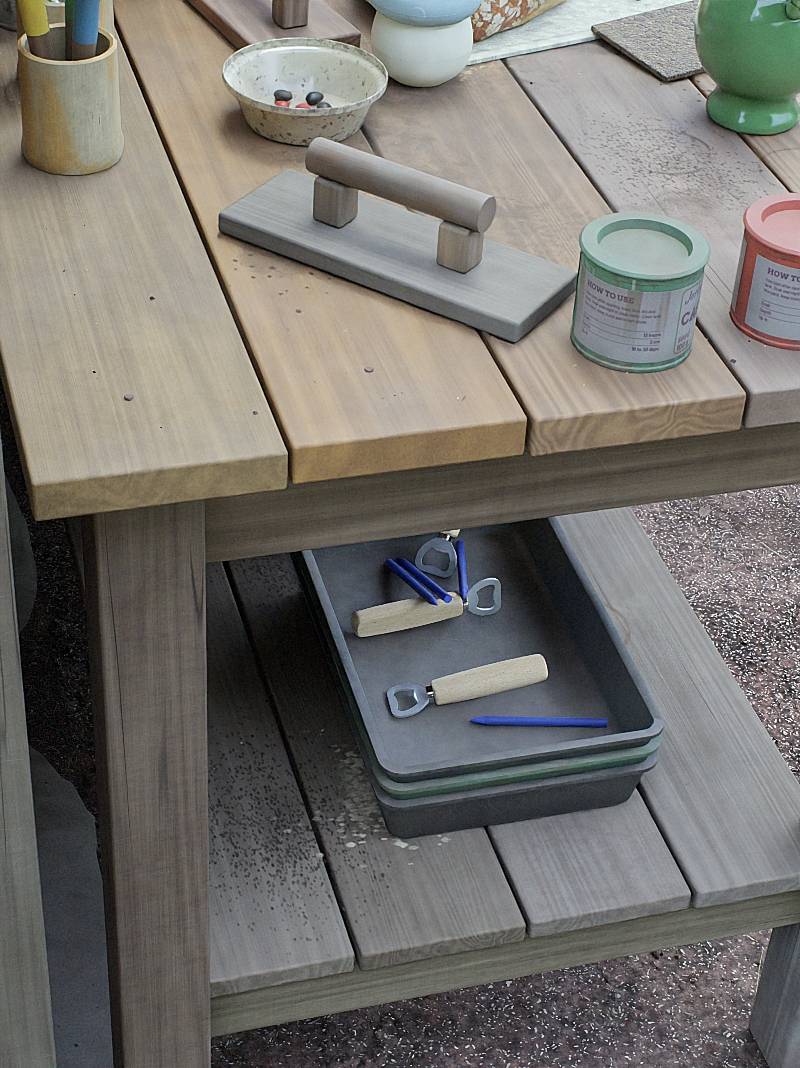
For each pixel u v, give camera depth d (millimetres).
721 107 1543
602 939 1662
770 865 1669
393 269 1320
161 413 1206
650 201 1449
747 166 1500
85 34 1382
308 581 1811
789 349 1297
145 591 1269
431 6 1514
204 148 1480
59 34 1438
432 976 1629
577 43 1661
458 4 1521
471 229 1301
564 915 1615
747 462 1375
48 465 1159
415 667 1778
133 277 1330
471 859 1657
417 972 1621
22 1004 1359
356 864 1647
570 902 1626
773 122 1534
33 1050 1391
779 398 1266
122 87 1555
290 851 1655
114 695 1315
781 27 1467
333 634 1726
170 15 1665
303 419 1208
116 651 1293
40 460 1162
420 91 1574
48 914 1950
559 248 1388
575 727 1727
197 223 1404
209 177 1445
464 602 1817
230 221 1366
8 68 1571
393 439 1202
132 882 1430
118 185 1429
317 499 1290
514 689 1762
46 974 1349
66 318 1286
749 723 1805
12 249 1351
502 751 1699
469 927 1599
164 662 1310
